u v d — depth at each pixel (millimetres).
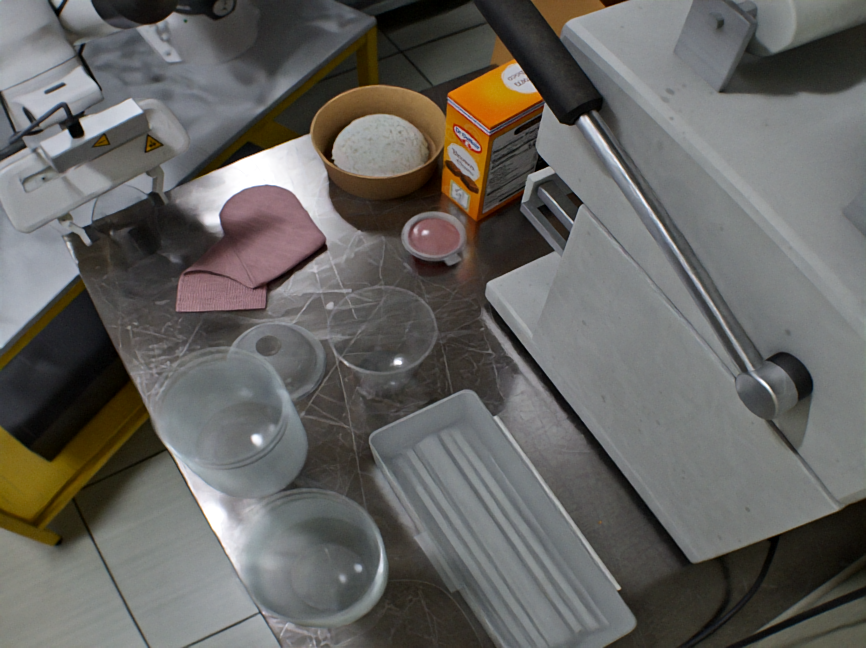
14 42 672
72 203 773
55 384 1380
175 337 834
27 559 1462
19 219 748
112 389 1455
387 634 697
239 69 1248
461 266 883
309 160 948
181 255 882
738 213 413
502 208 920
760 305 437
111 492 1536
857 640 506
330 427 792
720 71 425
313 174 938
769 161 414
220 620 1425
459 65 2099
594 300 623
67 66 711
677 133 426
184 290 855
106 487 1540
